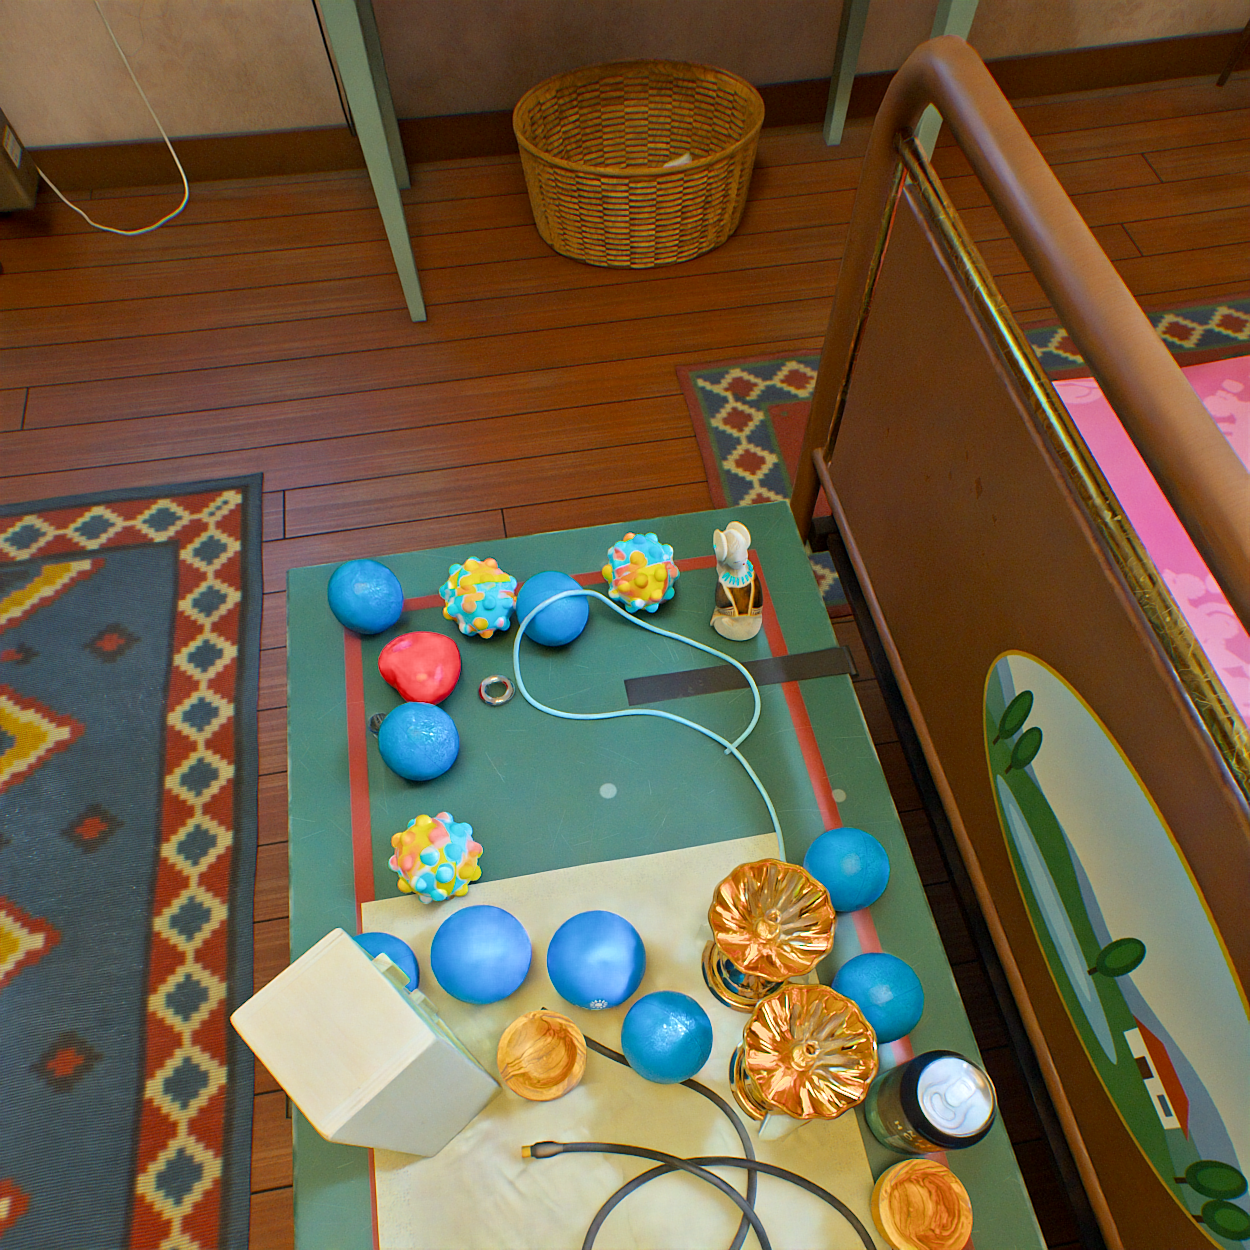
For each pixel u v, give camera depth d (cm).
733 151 163.7
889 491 77.0
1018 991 68.4
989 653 64.4
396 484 152.8
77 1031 110.9
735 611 68.9
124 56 171.0
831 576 143.9
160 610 139.9
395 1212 53.2
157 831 123.0
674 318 172.8
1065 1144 75.1
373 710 68.9
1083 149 198.4
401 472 154.1
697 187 166.2
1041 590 56.3
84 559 144.4
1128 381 44.2
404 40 176.1
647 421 160.0
